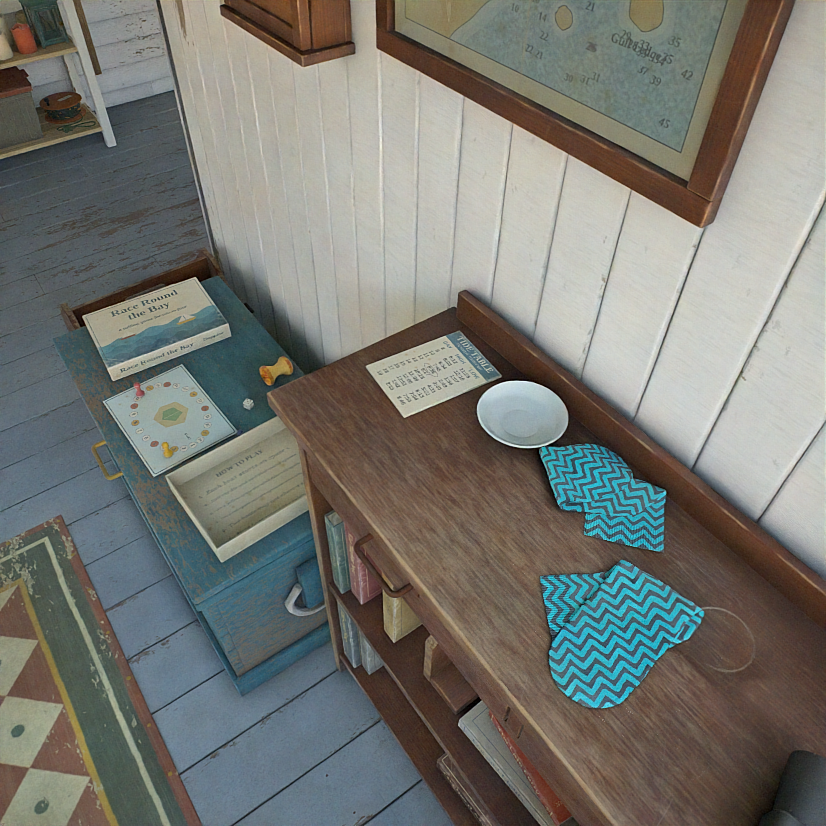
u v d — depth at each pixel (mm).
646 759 598
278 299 1730
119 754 1411
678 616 679
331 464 818
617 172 654
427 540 749
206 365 1531
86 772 1386
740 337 647
